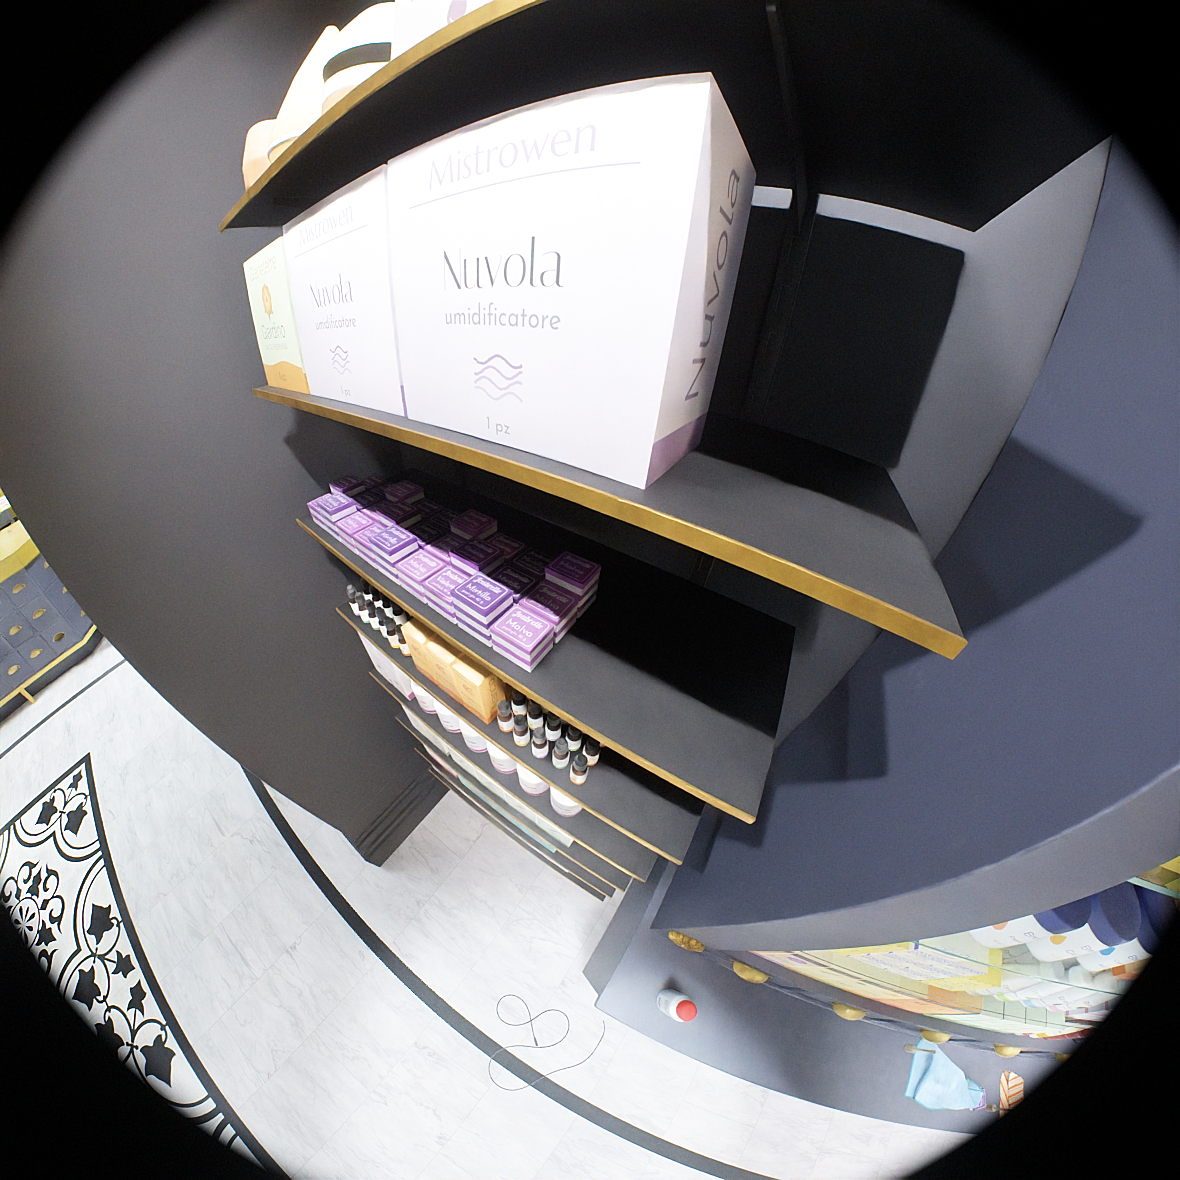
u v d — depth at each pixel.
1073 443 0.156
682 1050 0.493
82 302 0.198
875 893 0.198
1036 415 0.203
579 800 0.495
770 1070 0.433
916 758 0.243
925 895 0.159
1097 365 0.129
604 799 0.498
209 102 0.183
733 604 0.511
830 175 0.190
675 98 0.092
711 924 0.443
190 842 1.085
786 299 0.300
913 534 0.204
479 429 0.249
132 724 1.409
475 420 0.246
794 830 0.393
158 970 0.598
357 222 0.205
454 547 0.495
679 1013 0.482
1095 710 0.099
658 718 0.360
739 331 0.353
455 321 0.210
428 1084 0.650
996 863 0.118
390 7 0.109
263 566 0.613
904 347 0.271
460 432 0.261
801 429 0.372
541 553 0.501
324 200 0.208
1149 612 0.081
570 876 1.090
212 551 0.510
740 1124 0.566
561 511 0.638
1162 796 0.051
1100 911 0.121
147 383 0.325
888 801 0.251
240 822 1.251
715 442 0.298
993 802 0.143
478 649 0.410
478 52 0.103
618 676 0.399
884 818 0.243
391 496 0.579
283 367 0.388
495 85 0.136
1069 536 0.151
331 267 0.245
